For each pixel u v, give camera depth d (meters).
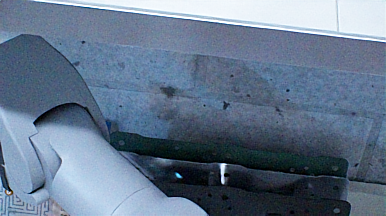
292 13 0.592
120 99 0.980
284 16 0.589
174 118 0.993
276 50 0.582
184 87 0.959
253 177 0.921
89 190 0.687
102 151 0.709
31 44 0.742
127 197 0.676
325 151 1.009
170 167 0.922
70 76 0.741
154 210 0.664
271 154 0.938
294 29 0.570
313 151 1.011
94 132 0.727
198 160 0.948
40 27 0.586
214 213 0.911
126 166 0.704
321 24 0.586
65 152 0.707
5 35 0.929
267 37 0.575
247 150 0.938
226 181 0.926
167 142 0.939
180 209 0.666
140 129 1.010
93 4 0.572
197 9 0.587
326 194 0.926
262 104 0.970
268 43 0.579
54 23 0.582
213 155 0.943
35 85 0.724
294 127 0.987
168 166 0.921
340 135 0.990
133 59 0.937
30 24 0.585
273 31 0.571
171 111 0.986
